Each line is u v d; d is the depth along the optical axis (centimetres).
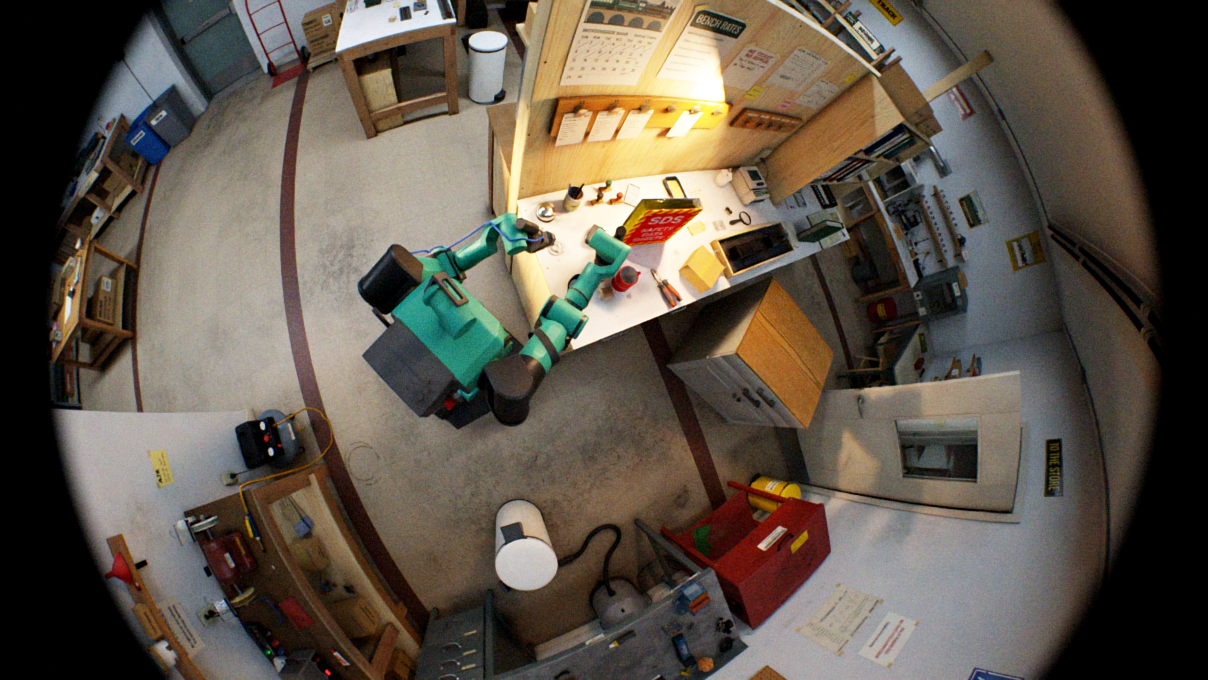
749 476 239.0
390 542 148.0
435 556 156.1
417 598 143.7
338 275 166.5
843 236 226.7
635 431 214.7
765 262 152.5
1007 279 167.5
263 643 39.2
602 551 191.1
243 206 138.0
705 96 92.9
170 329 96.5
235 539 51.3
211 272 122.0
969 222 197.1
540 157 99.8
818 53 72.9
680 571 203.3
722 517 201.1
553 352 80.0
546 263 120.5
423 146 199.5
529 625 162.9
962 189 191.1
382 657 84.5
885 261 325.8
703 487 223.7
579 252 125.7
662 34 60.0
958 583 61.4
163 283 93.5
